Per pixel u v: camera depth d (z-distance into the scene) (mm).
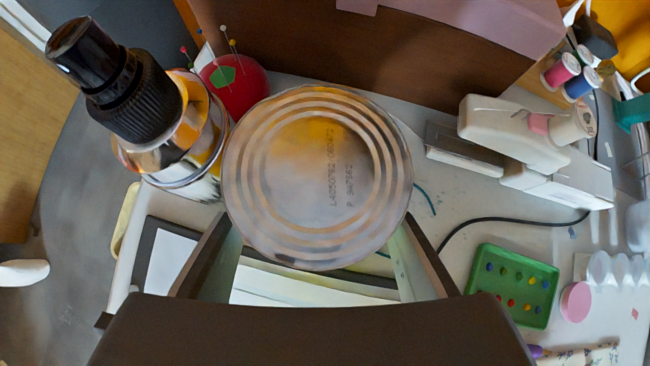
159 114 74
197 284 72
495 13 111
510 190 206
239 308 52
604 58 212
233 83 180
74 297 809
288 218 97
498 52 136
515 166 184
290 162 101
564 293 175
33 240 857
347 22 153
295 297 176
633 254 189
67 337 757
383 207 98
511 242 194
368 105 109
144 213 195
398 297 178
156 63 69
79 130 1004
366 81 210
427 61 167
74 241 872
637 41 206
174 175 92
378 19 144
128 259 185
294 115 107
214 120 96
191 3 156
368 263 190
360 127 106
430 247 90
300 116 107
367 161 102
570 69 186
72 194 924
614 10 194
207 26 180
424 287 78
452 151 198
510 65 141
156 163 82
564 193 178
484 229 197
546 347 169
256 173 101
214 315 50
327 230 96
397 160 103
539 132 138
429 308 52
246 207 97
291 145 103
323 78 221
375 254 192
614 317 171
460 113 166
